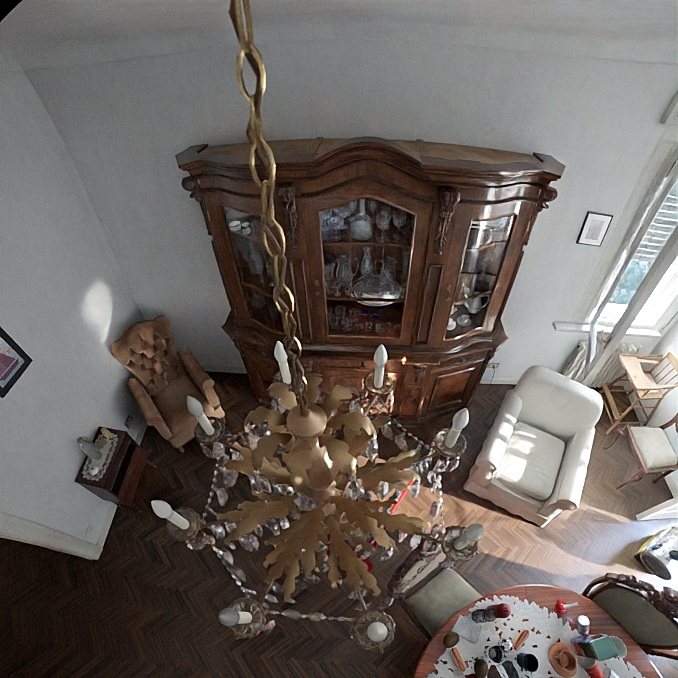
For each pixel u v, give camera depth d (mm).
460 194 1723
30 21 880
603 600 1590
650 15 886
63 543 2007
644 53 1401
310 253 2072
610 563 2296
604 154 1806
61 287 2072
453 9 1024
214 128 1898
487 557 2450
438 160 1595
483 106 1721
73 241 2137
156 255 2652
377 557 2498
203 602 2200
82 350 2341
